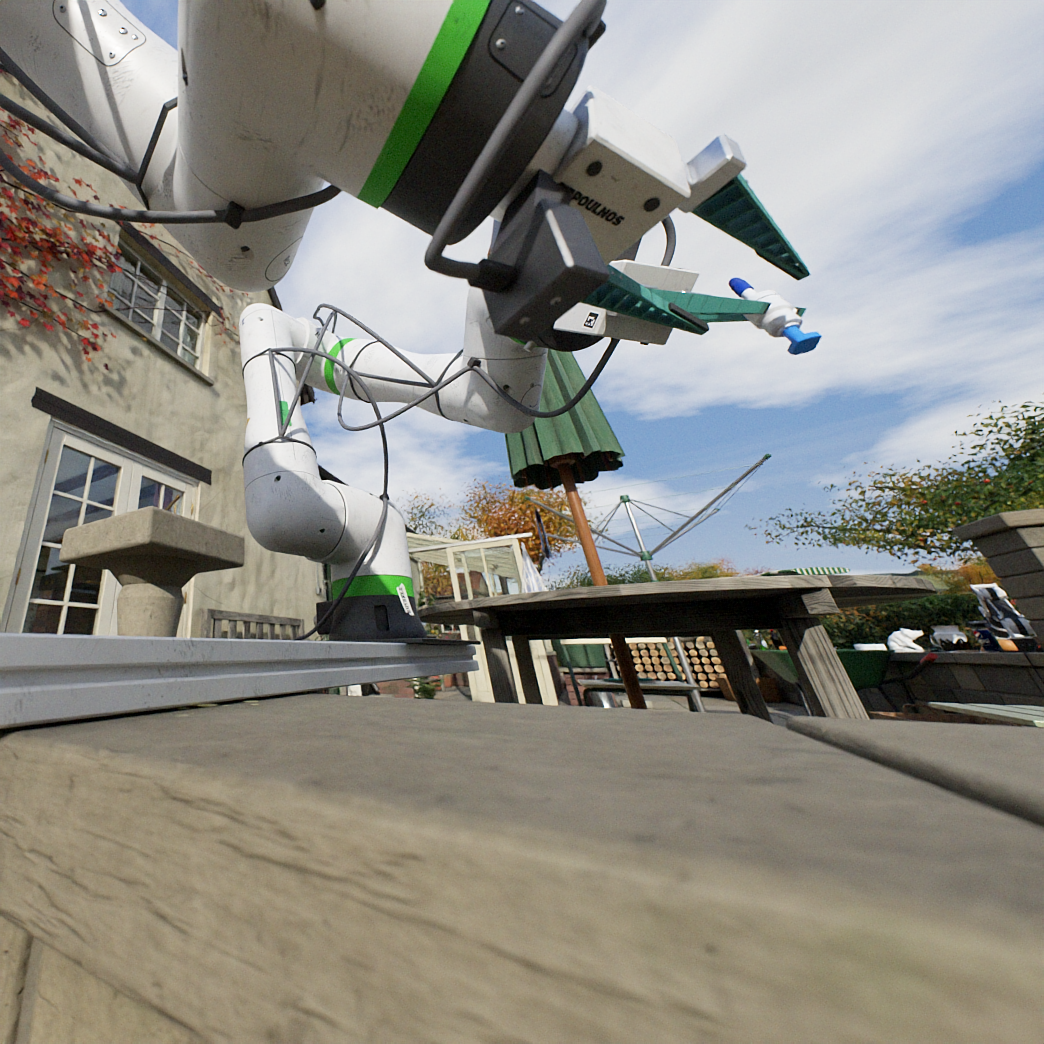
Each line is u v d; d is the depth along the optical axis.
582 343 0.442
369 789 0.109
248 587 3.998
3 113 2.961
